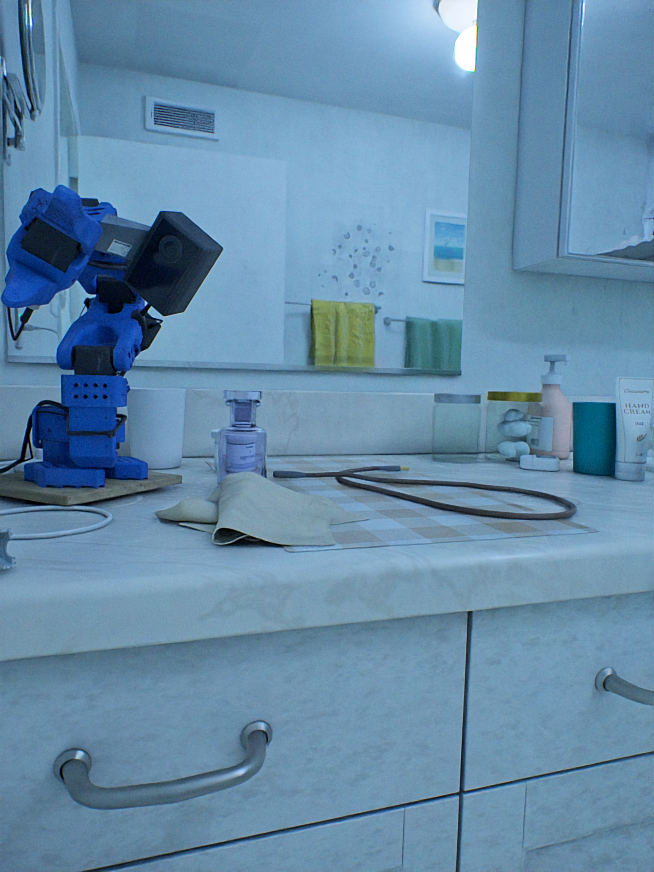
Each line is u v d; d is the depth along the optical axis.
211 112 0.872
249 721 0.400
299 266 0.933
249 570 0.380
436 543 0.454
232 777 0.355
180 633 0.365
